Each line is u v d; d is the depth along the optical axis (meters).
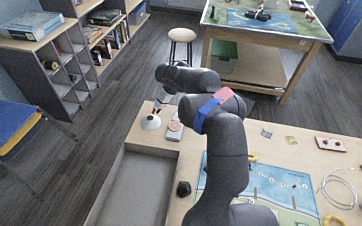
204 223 0.461
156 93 2.476
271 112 2.348
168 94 1.043
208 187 0.494
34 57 1.496
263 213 0.491
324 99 2.568
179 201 0.868
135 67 2.843
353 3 3.044
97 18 2.548
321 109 2.432
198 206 0.493
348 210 0.879
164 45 3.333
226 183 0.465
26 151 1.821
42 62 1.677
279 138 1.141
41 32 1.558
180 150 1.049
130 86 2.543
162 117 1.206
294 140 1.133
